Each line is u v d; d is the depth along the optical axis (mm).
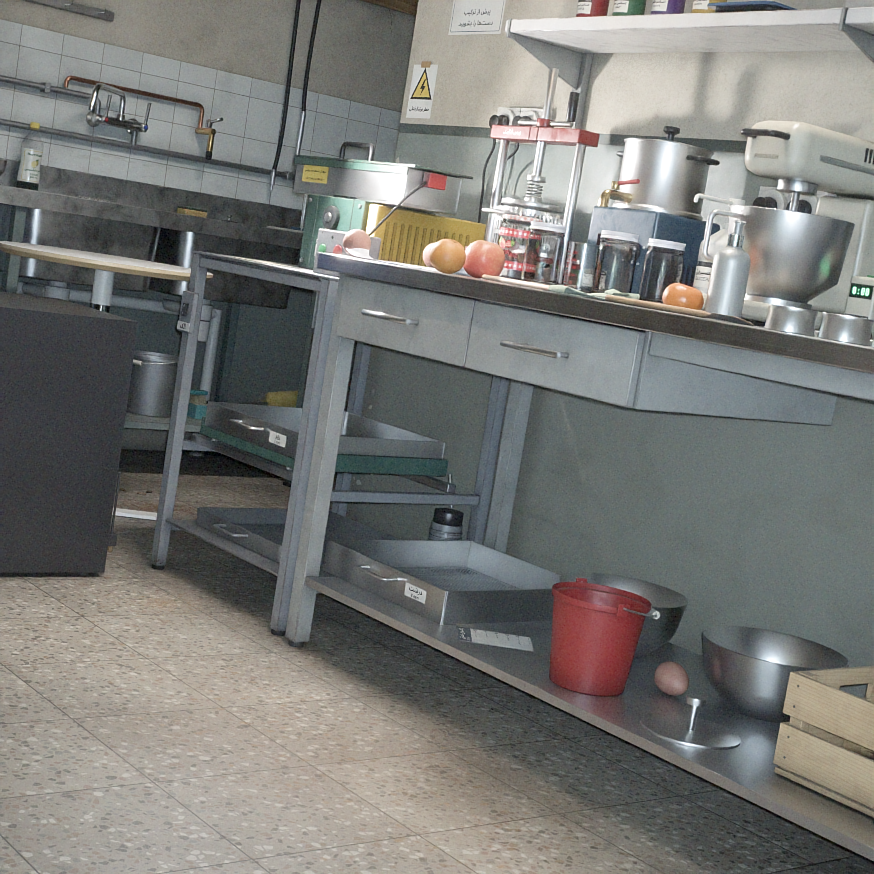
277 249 5190
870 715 2262
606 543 3398
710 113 3222
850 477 2903
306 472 3318
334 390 3212
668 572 3250
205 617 3414
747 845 2523
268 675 3048
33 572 3520
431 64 3979
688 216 3035
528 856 2324
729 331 2325
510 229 3115
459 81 3885
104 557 3620
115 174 5366
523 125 3588
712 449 3172
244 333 5822
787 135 2541
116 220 4722
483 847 2331
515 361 2734
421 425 3936
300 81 5762
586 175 3506
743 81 3156
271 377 5934
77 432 3519
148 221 4789
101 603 3392
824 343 2187
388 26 5959
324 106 5842
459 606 3044
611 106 3454
